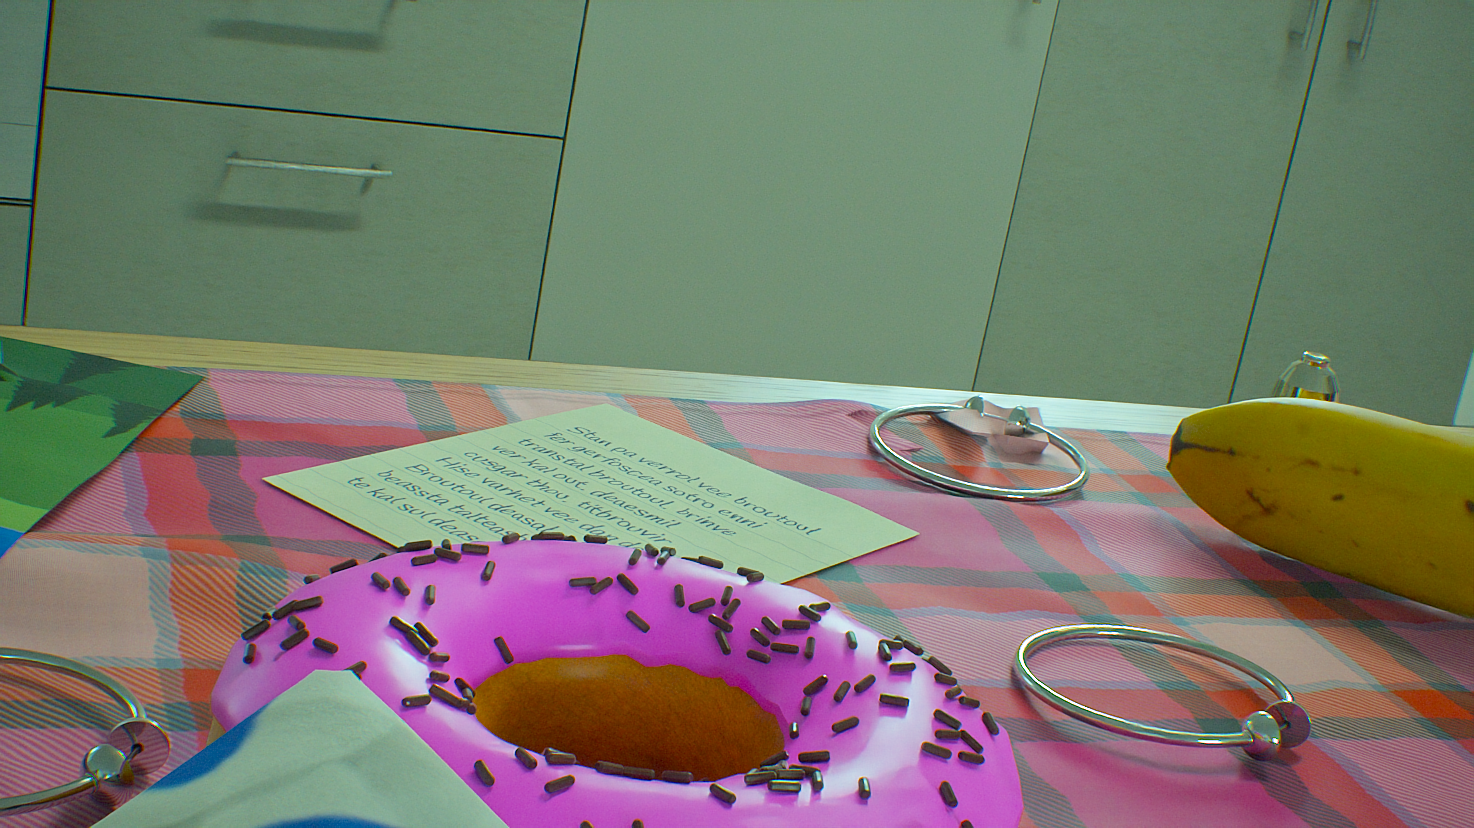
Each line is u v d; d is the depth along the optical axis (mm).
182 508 386
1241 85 2806
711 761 295
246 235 2460
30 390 412
